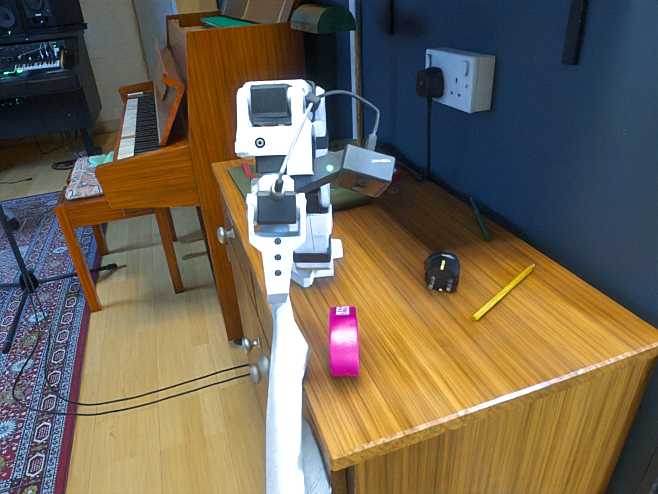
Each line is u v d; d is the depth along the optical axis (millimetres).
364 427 432
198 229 2629
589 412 534
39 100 3196
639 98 514
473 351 511
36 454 1363
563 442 545
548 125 652
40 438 1414
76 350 1770
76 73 2965
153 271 2258
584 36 565
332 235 765
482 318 559
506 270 646
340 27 898
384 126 1160
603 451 592
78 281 2206
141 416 1479
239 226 814
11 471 1316
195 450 1358
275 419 422
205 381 1600
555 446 543
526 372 479
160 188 1386
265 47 1300
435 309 580
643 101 511
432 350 516
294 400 424
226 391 1554
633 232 557
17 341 1834
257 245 358
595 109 573
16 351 1781
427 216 806
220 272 1565
